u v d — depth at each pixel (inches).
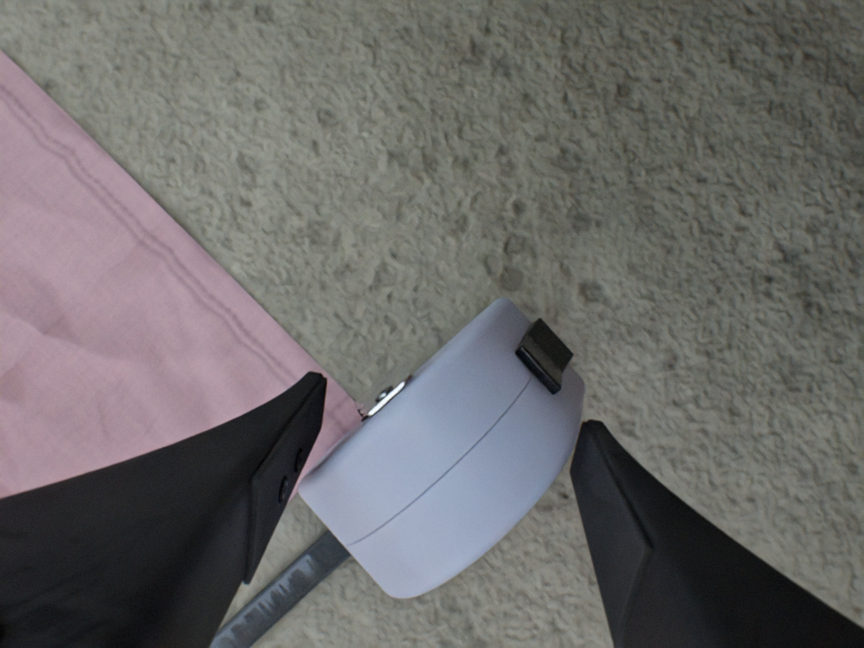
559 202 7.01
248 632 6.38
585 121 7.10
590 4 7.22
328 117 6.96
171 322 6.65
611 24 7.21
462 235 6.92
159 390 6.59
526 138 7.05
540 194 7.00
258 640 6.46
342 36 7.04
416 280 6.85
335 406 6.67
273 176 6.87
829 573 6.81
